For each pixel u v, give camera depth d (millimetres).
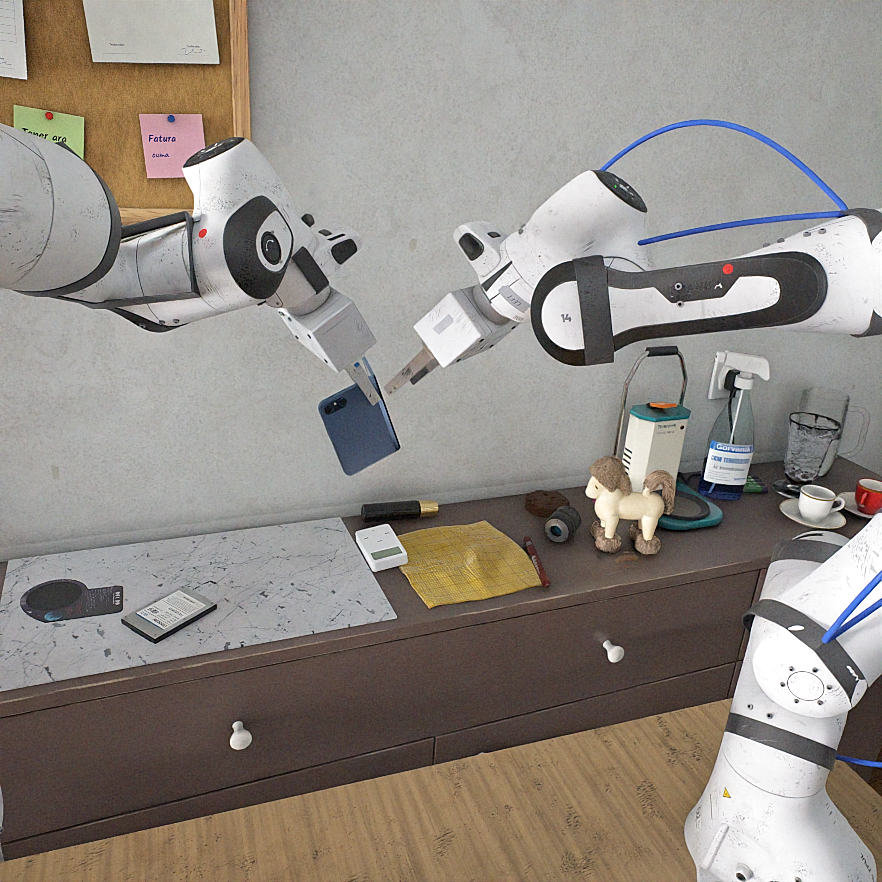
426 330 886
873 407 1732
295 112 1049
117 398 1105
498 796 967
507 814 943
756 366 1378
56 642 963
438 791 969
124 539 1190
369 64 1061
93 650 953
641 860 895
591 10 1148
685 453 1568
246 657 969
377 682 1071
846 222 665
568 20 1140
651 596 1216
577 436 1446
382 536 1219
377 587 1120
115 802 983
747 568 1273
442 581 1149
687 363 1479
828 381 1645
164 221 741
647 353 1385
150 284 756
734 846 849
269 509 1264
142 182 1003
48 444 1094
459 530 1293
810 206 1445
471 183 1180
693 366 1488
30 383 1054
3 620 996
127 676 919
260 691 1002
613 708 1287
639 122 1247
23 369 1044
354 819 922
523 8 1109
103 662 934
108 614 1021
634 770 1021
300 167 1078
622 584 1176
